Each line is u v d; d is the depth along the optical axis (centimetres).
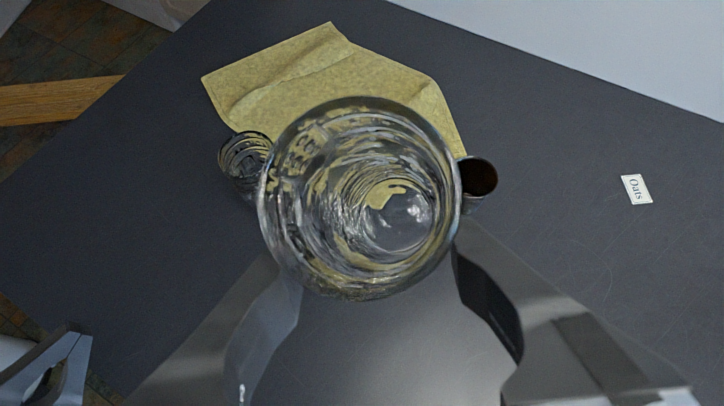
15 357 124.6
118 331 60.9
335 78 81.1
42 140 181.5
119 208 70.5
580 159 70.2
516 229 64.9
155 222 68.9
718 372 54.3
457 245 15.3
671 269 60.8
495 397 54.3
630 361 10.4
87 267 65.8
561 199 66.9
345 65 82.6
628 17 66.9
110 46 207.1
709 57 65.1
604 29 70.5
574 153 70.8
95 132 78.5
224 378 12.3
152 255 66.2
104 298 63.3
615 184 67.7
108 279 64.7
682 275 60.3
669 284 59.8
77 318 62.1
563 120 74.1
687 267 60.8
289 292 16.3
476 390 54.8
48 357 33.9
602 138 71.9
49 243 68.1
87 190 72.5
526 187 68.3
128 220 69.3
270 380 56.7
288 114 77.5
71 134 78.5
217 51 86.9
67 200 71.8
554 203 66.7
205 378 12.1
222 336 13.4
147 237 67.7
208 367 12.4
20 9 221.5
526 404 10.0
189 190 71.4
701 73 67.6
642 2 64.2
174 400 11.6
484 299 14.7
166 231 68.0
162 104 80.9
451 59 82.4
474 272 14.6
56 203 71.6
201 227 68.0
